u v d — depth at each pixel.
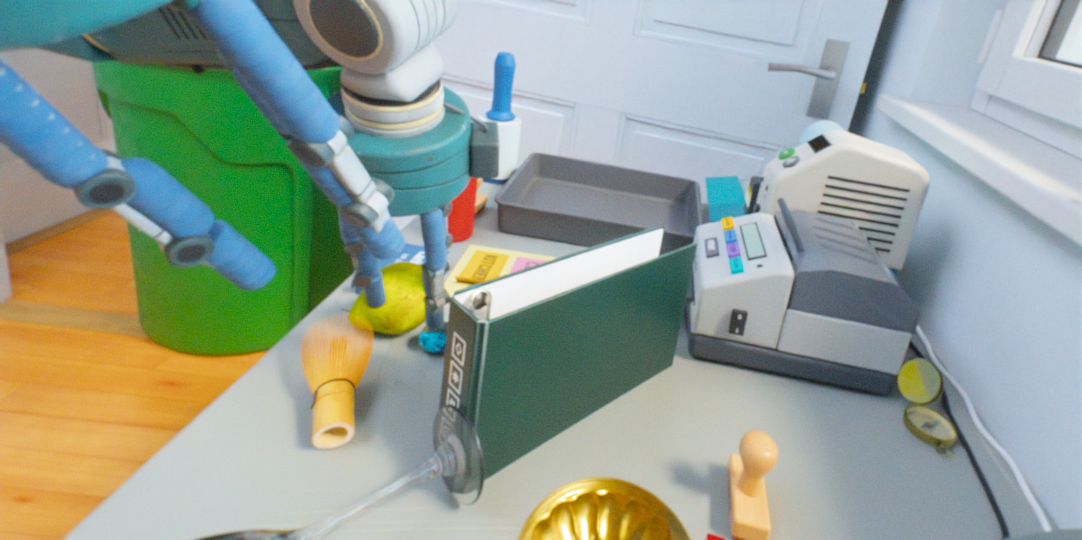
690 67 1.197
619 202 1.037
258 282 0.288
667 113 1.233
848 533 0.497
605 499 0.333
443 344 0.597
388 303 0.593
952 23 1.002
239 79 0.268
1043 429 0.622
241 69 0.201
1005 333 0.696
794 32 1.144
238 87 1.390
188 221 0.251
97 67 1.420
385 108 0.402
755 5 1.143
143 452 1.358
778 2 1.134
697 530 0.473
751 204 0.855
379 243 0.284
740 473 0.504
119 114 1.452
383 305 0.593
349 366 0.524
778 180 0.765
